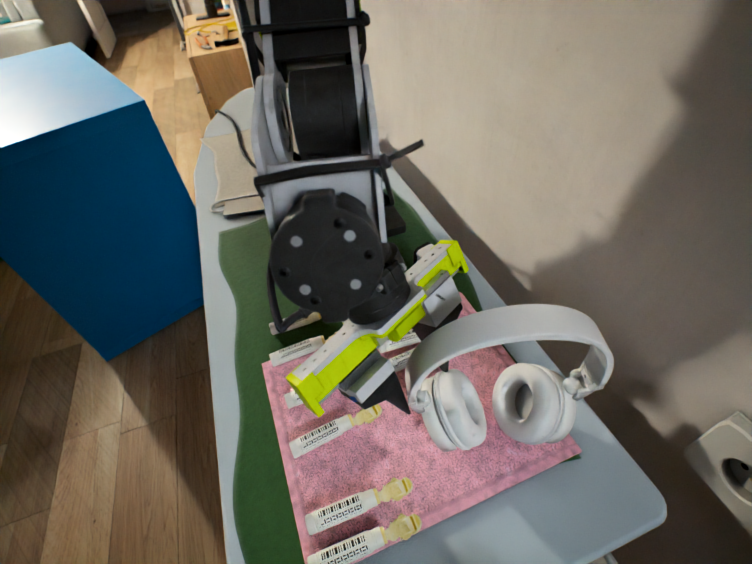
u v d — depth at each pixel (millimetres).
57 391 1489
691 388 367
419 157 803
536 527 334
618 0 323
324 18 247
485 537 332
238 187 747
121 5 6265
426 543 332
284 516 354
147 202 1358
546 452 370
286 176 210
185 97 3512
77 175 1182
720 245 305
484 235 647
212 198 730
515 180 525
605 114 366
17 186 1101
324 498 358
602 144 379
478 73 532
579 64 377
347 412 413
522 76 454
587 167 405
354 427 402
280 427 408
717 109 280
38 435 1371
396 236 612
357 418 407
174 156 2742
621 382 450
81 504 1202
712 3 264
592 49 359
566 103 406
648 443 439
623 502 341
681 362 369
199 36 2085
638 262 381
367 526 340
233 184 757
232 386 451
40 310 1796
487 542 329
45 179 1135
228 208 689
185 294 1653
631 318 409
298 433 402
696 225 318
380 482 363
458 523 340
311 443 379
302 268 210
